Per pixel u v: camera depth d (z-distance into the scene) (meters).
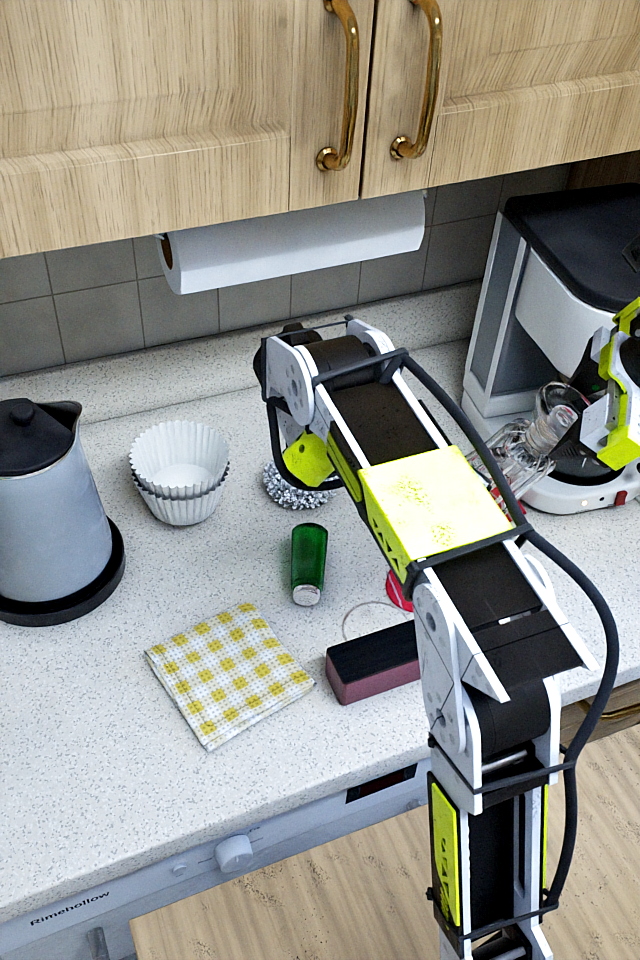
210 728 0.973
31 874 0.870
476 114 0.850
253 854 1.070
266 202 0.825
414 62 0.791
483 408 1.284
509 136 0.881
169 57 0.710
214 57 0.723
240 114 0.768
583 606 1.119
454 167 0.880
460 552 0.528
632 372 0.760
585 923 0.839
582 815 0.910
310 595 1.077
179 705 0.991
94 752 0.958
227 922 0.826
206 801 0.926
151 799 0.925
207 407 1.346
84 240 0.782
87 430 1.300
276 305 1.311
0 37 0.657
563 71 0.865
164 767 0.949
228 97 0.751
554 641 0.498
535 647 0.495
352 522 1.199
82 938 1.037
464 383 1.331
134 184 0.766
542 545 0.540
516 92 0.857
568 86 0.874
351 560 1.153
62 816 0.910
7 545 0.992
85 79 0.697
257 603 1.100
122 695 1.006
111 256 1.159
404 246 1.026
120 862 0.887
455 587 0.518
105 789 0.931
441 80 0.812
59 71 0.686
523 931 0.654
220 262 0.943
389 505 0.551
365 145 0.827
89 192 0.755
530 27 0.814
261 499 1.221
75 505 0.998
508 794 0.551
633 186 1.160
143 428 1.308
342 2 0.715
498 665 0.486
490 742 0.525
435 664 0.530
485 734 0.521
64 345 1.220
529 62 0.841
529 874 0.620
